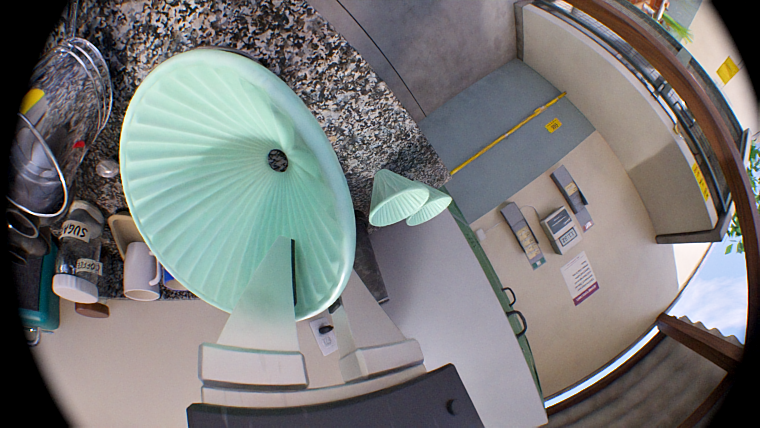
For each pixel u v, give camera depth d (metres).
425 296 0.577
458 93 1.364
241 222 0.097
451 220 0.572
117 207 0.093
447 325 0.529
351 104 0.214
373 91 0.210
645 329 0.406
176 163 0.056
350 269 0.061
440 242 0.579
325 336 0.526
